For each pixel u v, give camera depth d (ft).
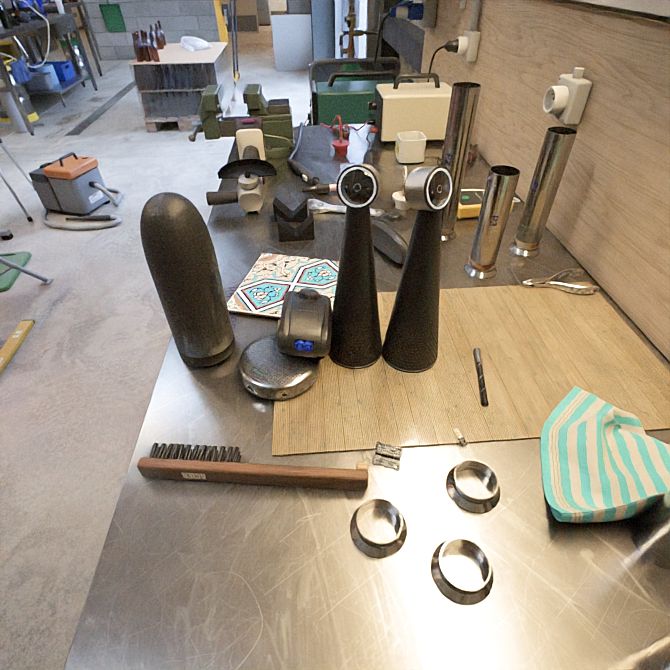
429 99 4.393
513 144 3.715
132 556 1.525
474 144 4.573
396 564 1.494
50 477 5.007
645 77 2.248
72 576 4.207
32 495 4.843
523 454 1.812
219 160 12.566
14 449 5.297
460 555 1.514
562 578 1.455
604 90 2.558
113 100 17.871
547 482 1.707
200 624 1.368
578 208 2.868
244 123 3.933
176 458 1.733
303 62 21.576
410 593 1.427
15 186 11.329
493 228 2.564
